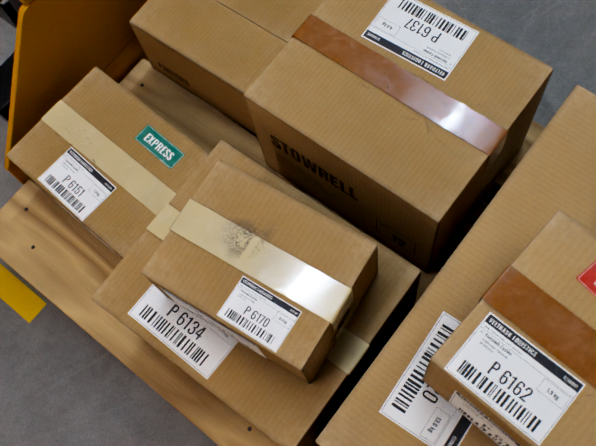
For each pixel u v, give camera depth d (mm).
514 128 1116
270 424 969
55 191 1234
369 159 1081
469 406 807
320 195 1308
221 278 915
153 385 1263
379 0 1170
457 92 1103
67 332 1460
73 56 1326
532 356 759
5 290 1502
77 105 1287
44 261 1358
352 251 911
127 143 1253
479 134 1076
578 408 739
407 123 1095
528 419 739
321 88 1128
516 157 1338
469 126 1082
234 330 893
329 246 916
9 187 1579
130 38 1427
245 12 1305
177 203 1087
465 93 1102
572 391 744
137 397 1405
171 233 942
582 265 787
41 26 1221
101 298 1049
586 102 1013
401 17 1154
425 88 1109
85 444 1384
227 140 1405
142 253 1066
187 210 948
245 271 914
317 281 901
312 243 919
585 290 778
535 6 1605
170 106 1442
